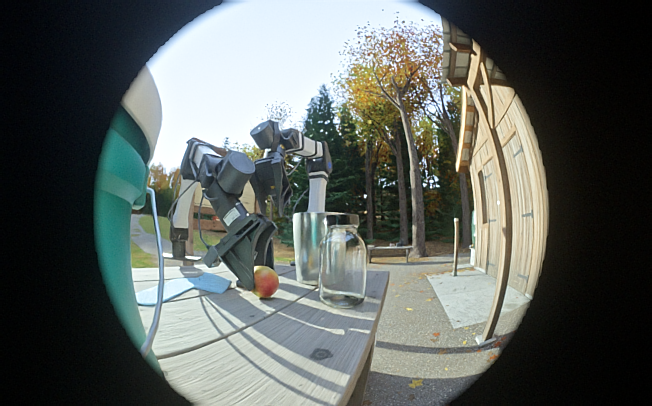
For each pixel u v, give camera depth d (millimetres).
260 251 393
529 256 1126
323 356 160
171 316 182
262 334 201
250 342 177
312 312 285
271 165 441
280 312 279
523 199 1377
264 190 495
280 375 123
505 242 845
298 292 393
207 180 366
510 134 1427
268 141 477
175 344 122
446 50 826
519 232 1499
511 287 1502
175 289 289
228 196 355
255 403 78
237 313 255
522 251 1354
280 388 104
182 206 579
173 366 83
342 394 99
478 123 2510
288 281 486
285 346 178
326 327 231
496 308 794
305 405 84
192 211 1541
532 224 1115
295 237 487
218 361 124
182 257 629
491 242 2528
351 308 298
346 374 127
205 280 368
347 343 186
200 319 205
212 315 229
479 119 2427
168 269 441
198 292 315
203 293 316
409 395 595
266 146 484
